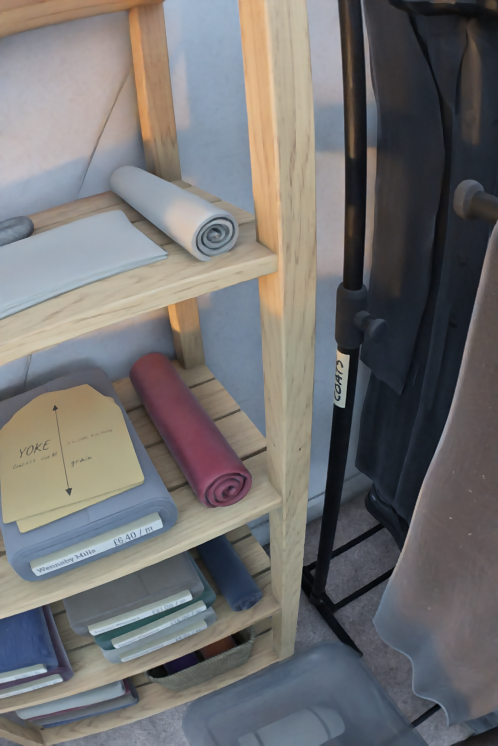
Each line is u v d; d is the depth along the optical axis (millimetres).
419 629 398
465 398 263
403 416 920
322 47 597
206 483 513
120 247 385
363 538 1139
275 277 374
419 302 754
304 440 494
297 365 428
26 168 520
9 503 469
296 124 297
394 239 753
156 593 582
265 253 360
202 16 497
